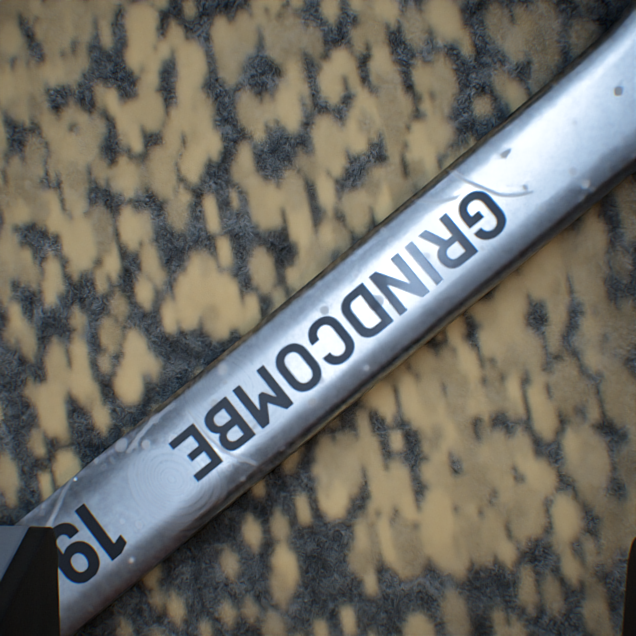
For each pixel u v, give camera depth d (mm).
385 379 255
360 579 255
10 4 273
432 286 246
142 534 254
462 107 255
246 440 251
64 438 267
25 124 271
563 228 244
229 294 262
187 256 264
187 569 261
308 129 260
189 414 254
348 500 256
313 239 259
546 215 242
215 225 263
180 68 266
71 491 258
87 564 256
